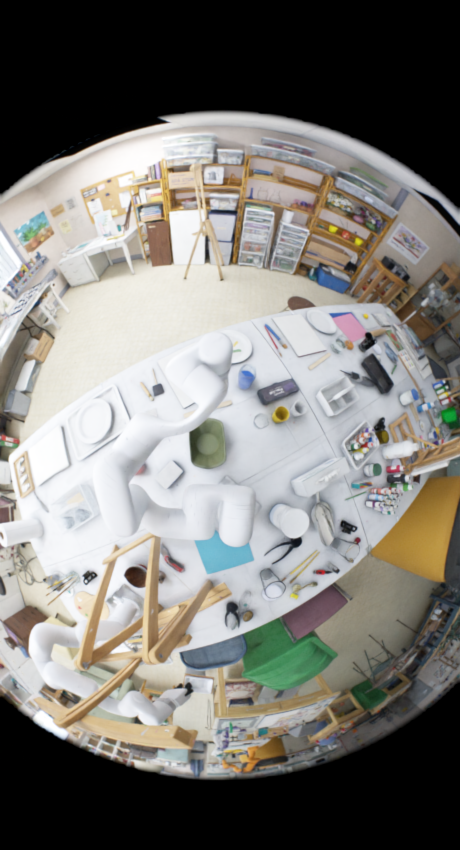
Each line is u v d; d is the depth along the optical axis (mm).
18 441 1417
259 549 761
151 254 1720
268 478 814
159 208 1010
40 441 750
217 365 374
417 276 1090
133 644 523
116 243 1278
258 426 848
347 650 1192
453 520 569
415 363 1024
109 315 1743
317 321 985
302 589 732
